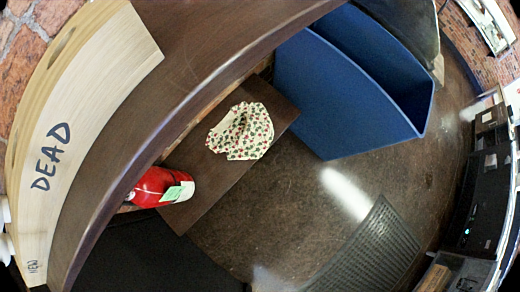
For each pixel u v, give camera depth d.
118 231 0.446
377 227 0.896
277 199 0.965
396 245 0.835
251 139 0.578
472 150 0.968
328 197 0.963
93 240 0.070
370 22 0.402
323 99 0.553
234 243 0.897
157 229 0.696
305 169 1.007
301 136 0.992
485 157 0.602
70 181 0.065
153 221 0.723
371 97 0.367
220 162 0.599
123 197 0.083
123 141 0.075
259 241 0.902
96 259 0.252
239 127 0.604
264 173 1.002
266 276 0.837
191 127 0.619
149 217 0.715
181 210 0.555
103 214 0.070
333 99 0.509
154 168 0.360
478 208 0.471
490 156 0.498
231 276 0.803
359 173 0.995
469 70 1.295
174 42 0.090
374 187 0.969
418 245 0.814
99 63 0.051
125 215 0.545
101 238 0.339
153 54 0.077
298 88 0.623
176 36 0.092
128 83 0.076
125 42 0.057
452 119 1.109
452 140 1.046
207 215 0.938
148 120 0.078
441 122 1.095
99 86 0.059
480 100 1.253
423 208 0.900
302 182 0.988
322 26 0.575
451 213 0.846
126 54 0.062
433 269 0.560
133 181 0.084
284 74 0.617
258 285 0.818
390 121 0.362
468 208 0.606
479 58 0.912
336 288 0.780
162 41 0.091
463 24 0.880
